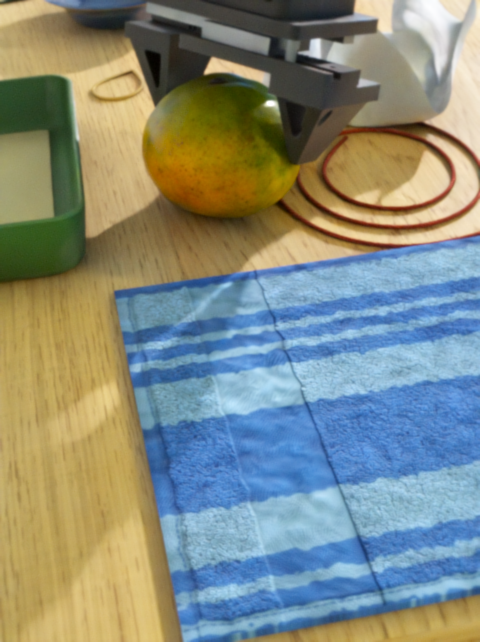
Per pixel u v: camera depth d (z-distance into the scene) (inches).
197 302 21.14
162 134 22.65
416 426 18.05
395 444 17.74
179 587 15.67
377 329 20.16
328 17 21.98
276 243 22.91
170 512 16.84
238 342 20.09
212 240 23.13
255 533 16.40
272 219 23.66
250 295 21.23
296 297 21.10
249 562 15.97
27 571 16.25
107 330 20.84
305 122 21.67
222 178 22.34
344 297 21.01
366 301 20.87
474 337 19.82
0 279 22.08
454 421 18.10
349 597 15.36
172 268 22.38
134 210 24.28
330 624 15.20
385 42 25.71
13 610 15.69
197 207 23.00
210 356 19.81
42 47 31.82
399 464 17.38
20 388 19.62
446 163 25.17
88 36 32.28
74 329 20.93
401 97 26.01
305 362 19.52
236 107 22.37
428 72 26.68
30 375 19.90
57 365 20.09
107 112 28.22
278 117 22.77
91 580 16.05
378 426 18.10
